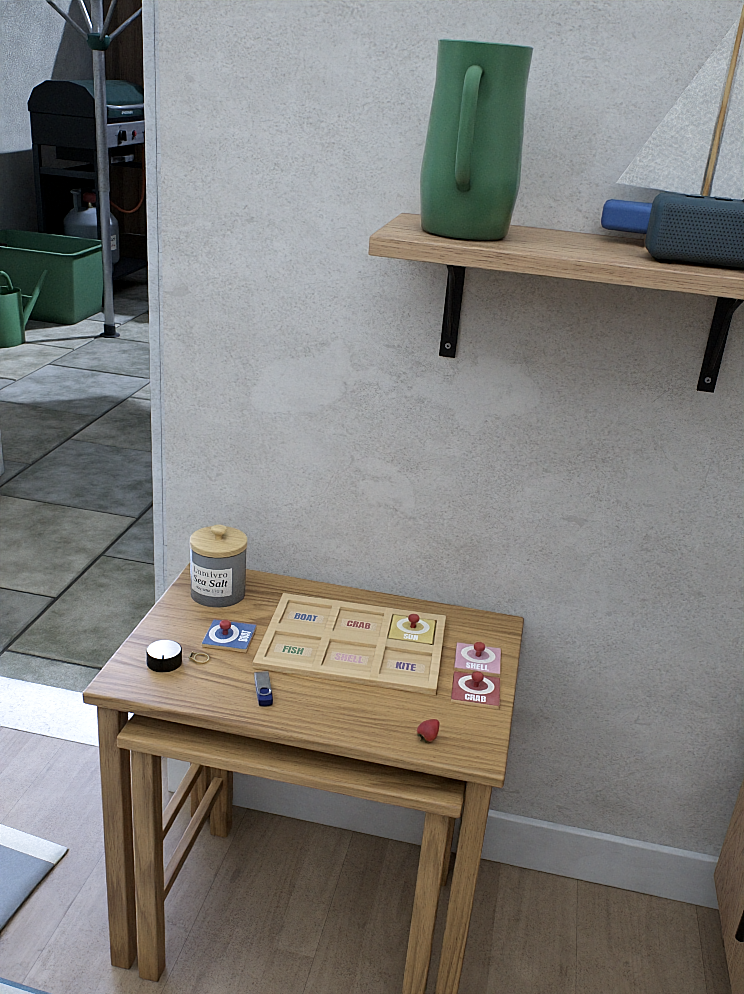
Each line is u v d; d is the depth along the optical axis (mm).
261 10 1162
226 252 1293
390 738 1124
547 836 1562
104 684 1175
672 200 1000
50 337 4149
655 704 1437
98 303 4544
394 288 1265
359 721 1148
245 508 1448
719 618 1359
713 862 1514
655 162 1098
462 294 1250
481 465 1341
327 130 1202
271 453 1401
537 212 1190
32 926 1421
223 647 1260
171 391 1394
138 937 1322
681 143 1083
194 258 1306
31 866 1513
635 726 1460
